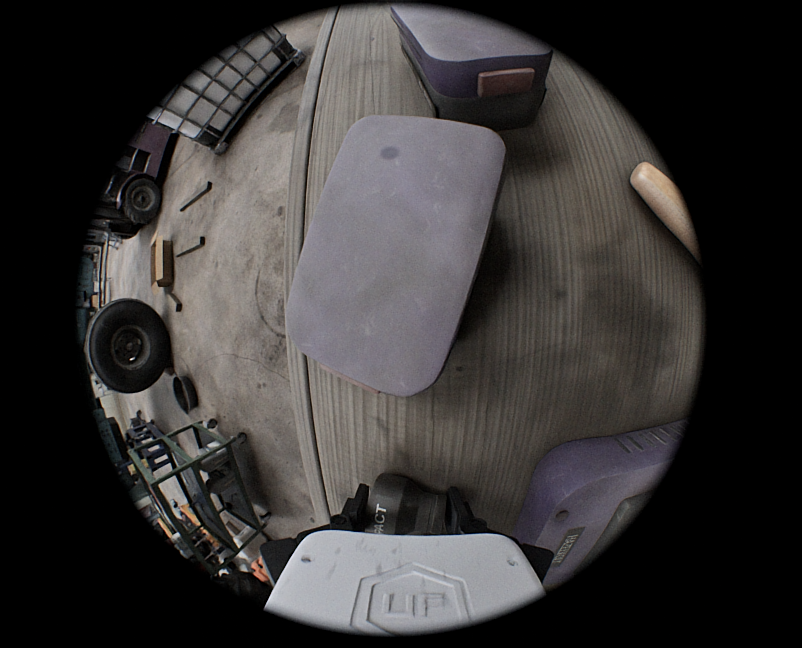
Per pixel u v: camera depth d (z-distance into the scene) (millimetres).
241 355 1451
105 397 3325
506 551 59
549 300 120
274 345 1341
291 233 169
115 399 3655
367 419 160
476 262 72
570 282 115
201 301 1583
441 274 74
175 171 1787
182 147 1761
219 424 1650
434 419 145
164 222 1844
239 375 1478
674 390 88
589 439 105
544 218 117
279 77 1254
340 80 147
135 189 1474
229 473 1296
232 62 815
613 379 108
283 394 1353
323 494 183
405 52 102
